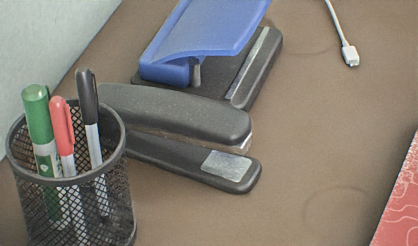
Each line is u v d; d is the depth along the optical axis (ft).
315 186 2.390
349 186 2.386
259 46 2.721
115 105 2.403
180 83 2.587
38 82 2.610
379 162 2.446
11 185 2.422
